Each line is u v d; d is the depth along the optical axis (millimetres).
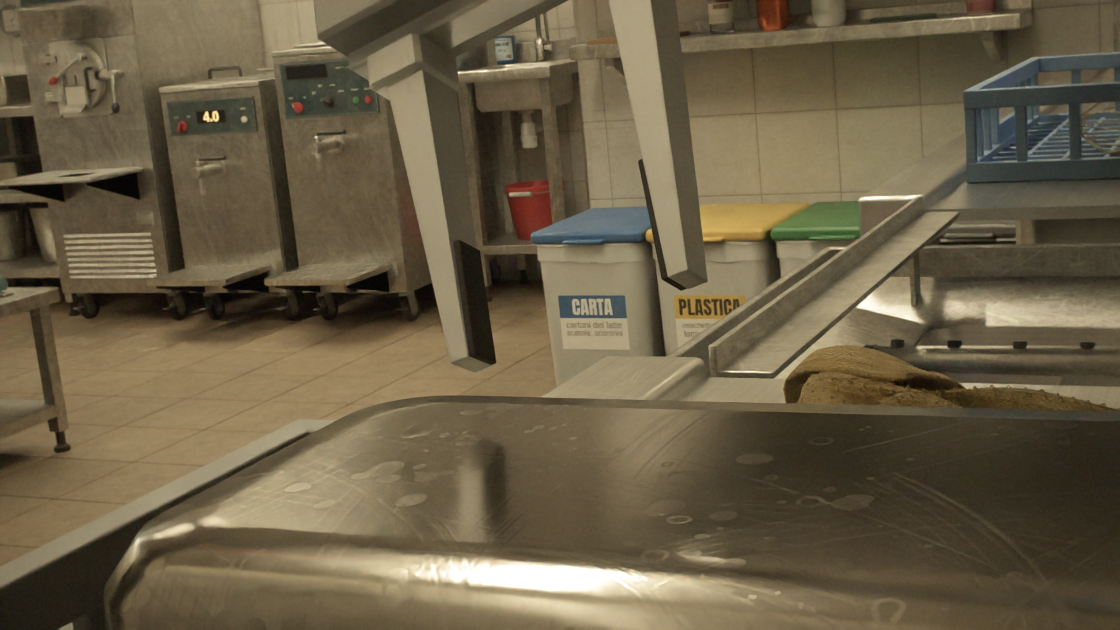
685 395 898
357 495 323
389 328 5536
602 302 3533
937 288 1480
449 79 414
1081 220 1618
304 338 5497
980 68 3465
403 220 5482
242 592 292
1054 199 1493
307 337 5509
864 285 1166
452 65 418
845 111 3614
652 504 301
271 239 5706
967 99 1634
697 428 349
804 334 1024
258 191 5681
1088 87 1581
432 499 316
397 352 5134
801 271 1441
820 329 1034
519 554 281
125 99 5839
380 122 5400
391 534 297
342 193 5532
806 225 3304
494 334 5274
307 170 5571
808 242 3288
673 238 352
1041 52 3403
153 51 5854
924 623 242
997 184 1626
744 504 296
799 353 985
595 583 267
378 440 363
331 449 359
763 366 949
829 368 686
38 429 4543
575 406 378
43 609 407
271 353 5297
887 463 313
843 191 3659
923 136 3552
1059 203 1466
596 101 3870
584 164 5925
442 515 306
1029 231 1648
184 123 5733
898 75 3544
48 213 6500
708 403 374
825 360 693
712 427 349
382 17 410
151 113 5846
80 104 5865
